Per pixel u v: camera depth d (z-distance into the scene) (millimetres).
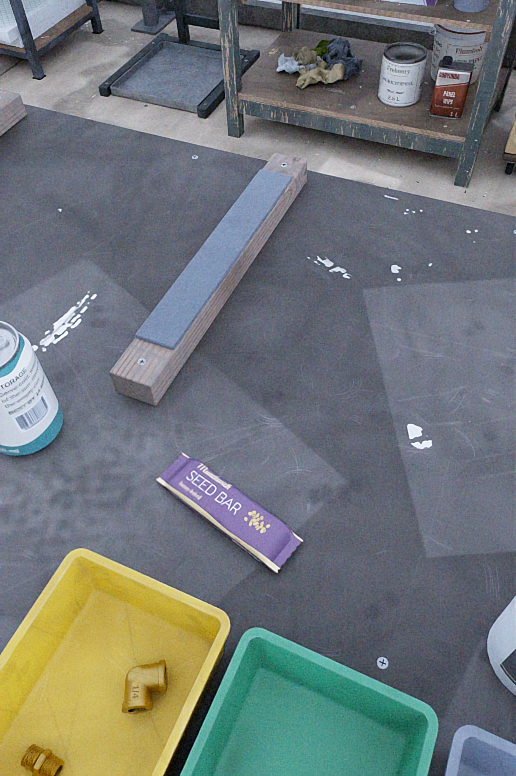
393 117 2267
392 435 560
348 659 446
